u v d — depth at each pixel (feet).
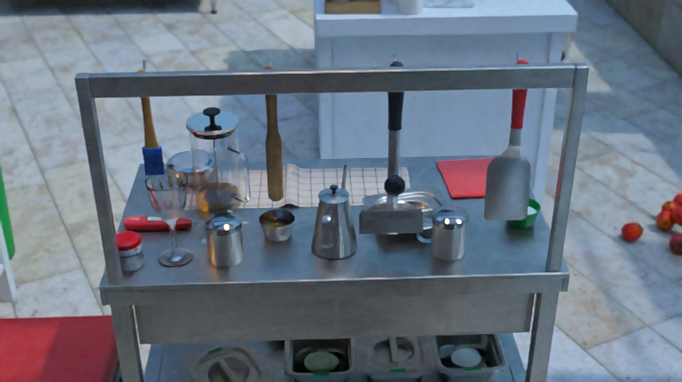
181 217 6.160
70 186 12.322
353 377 6.558
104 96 4.852
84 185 12.344
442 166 6.756
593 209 11.702
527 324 5.945
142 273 5.572
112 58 16.582
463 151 11.295
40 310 9.866
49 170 12.735
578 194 12.049
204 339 5.893
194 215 6.182
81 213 11.685
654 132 13.709
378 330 5.917
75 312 9.830
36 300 10.028
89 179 12.495
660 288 10.159
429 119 11.049
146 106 5.071
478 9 10.342
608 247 10.907
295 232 5.982
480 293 5.599
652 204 11.808
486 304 5.846
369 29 10.170
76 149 13.314
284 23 18.258
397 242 5.867
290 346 6.559
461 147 11.265
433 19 10.142
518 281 5.564
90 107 4.874
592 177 12.484
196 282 5.485
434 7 10.415
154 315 5.777
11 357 6.975
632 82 15.442
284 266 5.631
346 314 5.839
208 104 14.728
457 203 6.306
